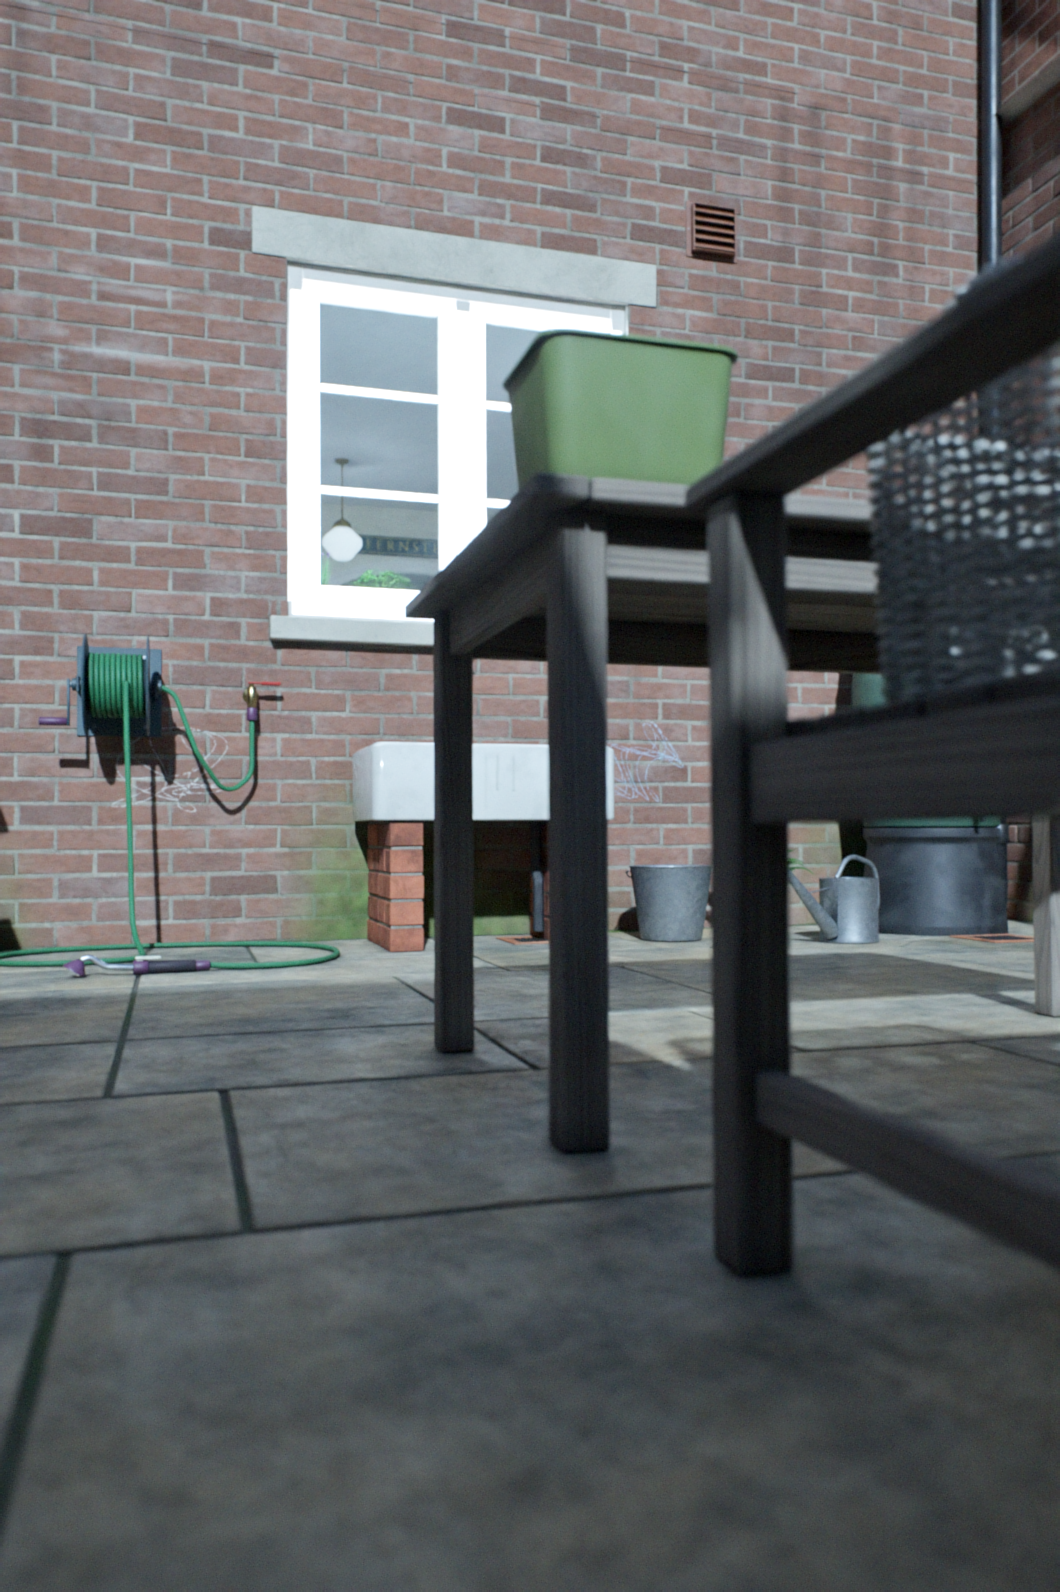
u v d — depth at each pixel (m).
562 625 1.304
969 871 4.005
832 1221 1.071
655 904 3.804
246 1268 0.963
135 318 3.799
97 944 3.727
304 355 3.983
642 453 1.388
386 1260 0.978
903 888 4.053
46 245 3.731
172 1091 1.627
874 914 3.737
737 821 0.942
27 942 3.670
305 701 3.929
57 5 3.756
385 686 4.009
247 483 3.892
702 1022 2.192
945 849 4.017
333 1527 0.605
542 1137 1.369
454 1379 0.766
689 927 3.808
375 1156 1.292
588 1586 0.557
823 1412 0.721
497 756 3.598
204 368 3.861
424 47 4.094
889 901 4.076
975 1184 0.681
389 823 3.534
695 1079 1.687
